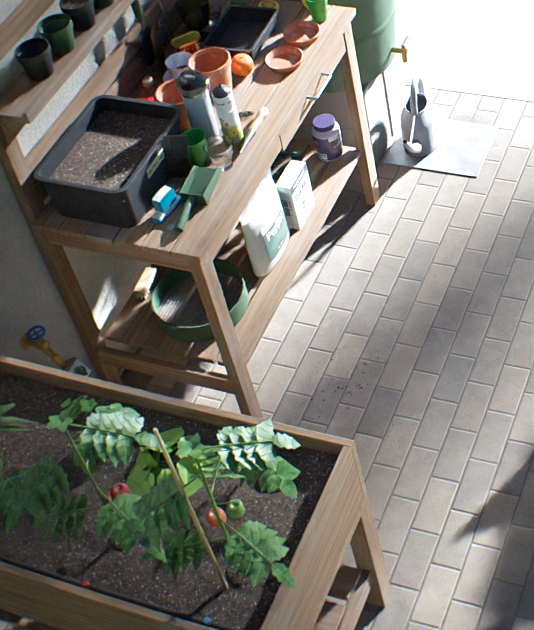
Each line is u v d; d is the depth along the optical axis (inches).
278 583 110.98
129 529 99.47
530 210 185.49
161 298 162.72
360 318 172.66
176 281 164.63
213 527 115.98
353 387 163.73
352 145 193.56
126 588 111.67
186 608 109.73
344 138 193.03
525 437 155.31
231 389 153.89
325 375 165.66
